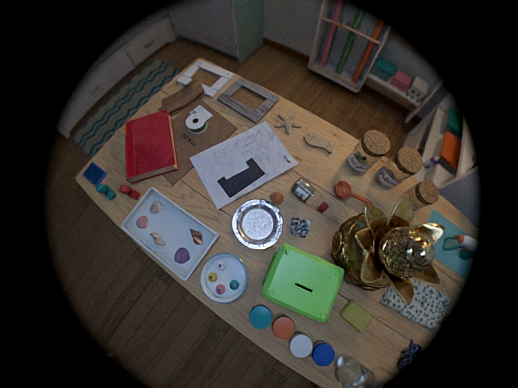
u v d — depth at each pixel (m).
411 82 1.294
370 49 1.224
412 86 1.216
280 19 1.551
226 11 1.331
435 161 0.907
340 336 0.483
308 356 0.469
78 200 1.390
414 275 0.308
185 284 0.523
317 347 0.438
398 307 0.492
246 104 0.692
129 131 0.623
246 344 1.122
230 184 0.606
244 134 0.660
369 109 1.630
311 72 1.755
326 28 1.385
